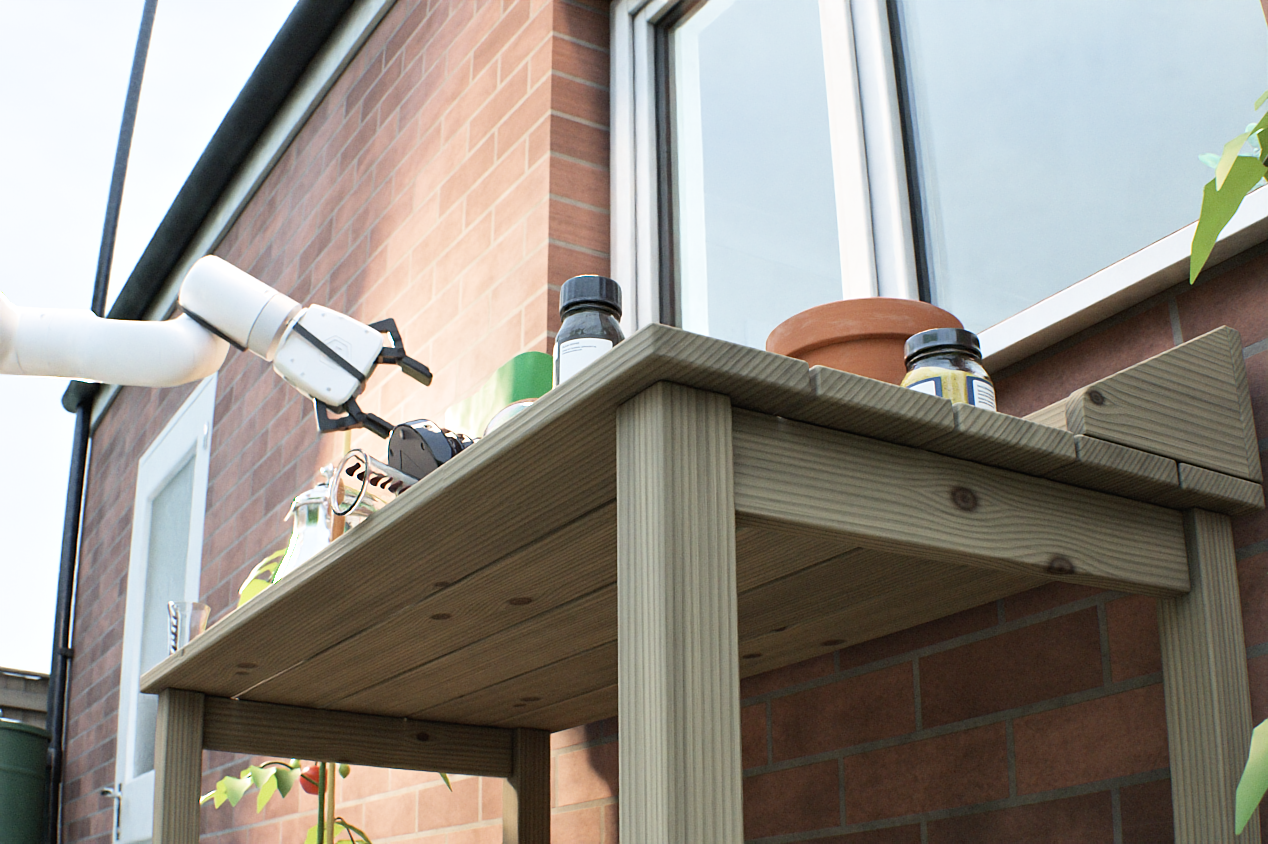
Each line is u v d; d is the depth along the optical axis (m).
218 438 3.633
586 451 0.845
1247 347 1.051
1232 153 0.727
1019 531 0.869
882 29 1.710
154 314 4.588
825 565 1.082
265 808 2.847
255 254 3.636
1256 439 0.994
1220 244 1.048
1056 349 1.231
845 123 1.710
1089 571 0.894
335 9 3.192
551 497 0.924
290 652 1.358
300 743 1.613
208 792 3.229
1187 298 1.111
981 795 1.212
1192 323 1.103
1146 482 0.913
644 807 0.687
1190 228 1.068
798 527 0.785
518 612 1.207
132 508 4.478
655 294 2.078
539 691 1.538
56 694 5.002
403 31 2.932
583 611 1.206
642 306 2.083
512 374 1.646
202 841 3.222
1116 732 1.098
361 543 1.023
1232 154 0.726
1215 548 0.960
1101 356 1.184
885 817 1.311
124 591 4.395
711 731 0.696
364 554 1.043
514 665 1.410
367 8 3.120
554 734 1.871
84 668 4.841
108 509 4.856
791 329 1.046
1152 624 1.088
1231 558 0.968
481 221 2.375
